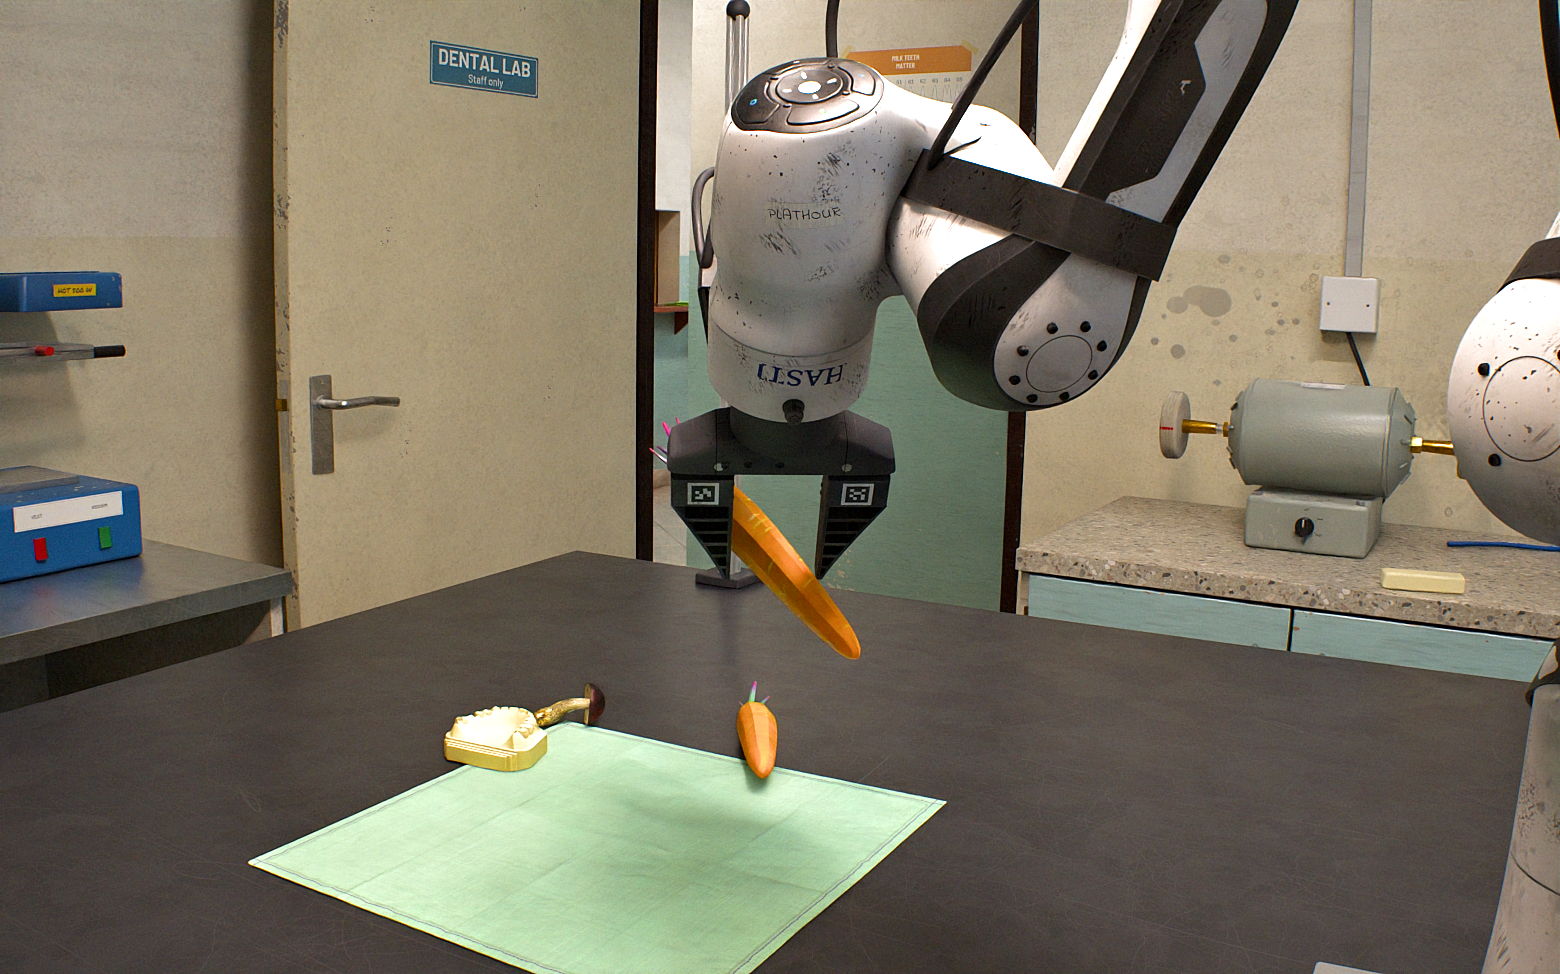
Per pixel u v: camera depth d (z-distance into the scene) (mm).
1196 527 1969
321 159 2043
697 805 933
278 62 1981
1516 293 419
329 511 2132
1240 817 917
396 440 2233
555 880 810
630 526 2763
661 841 871
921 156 634
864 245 639
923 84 3883
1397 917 760
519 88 2374
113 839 833
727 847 864
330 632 1344
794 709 1145
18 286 1626
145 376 2049
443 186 2256
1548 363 396
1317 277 2051
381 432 2204
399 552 2262
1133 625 1733
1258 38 538
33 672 1886
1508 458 412
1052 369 595
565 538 2605
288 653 1266
